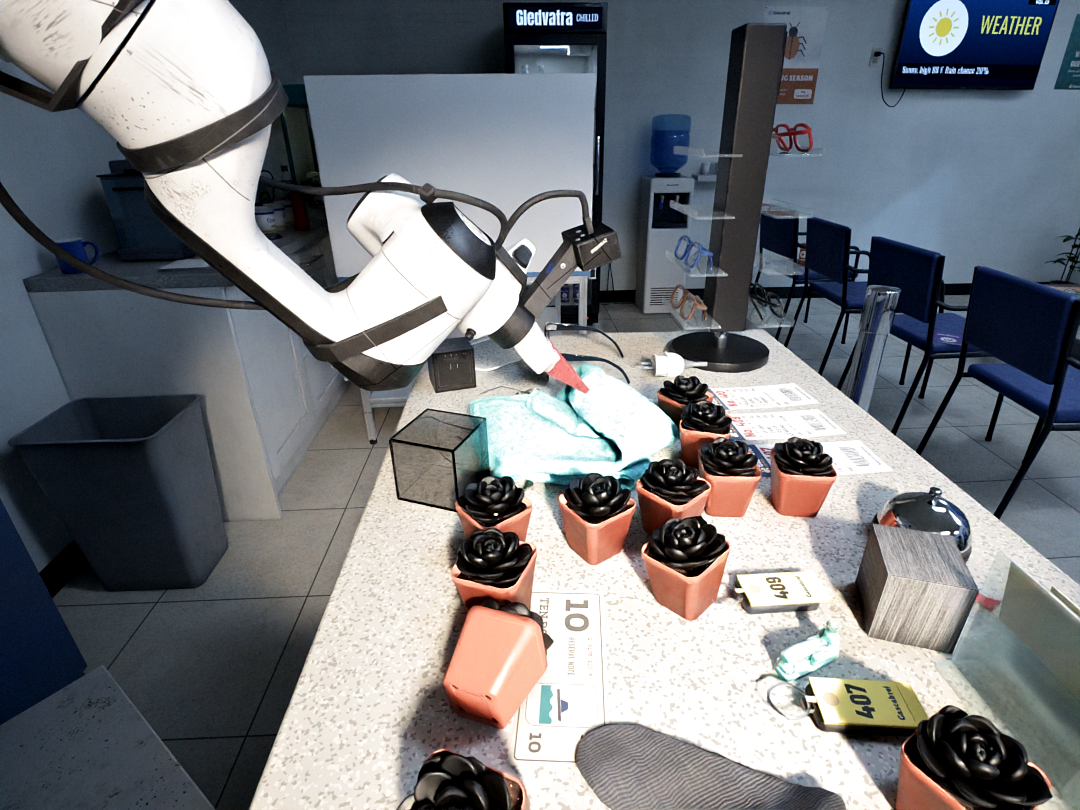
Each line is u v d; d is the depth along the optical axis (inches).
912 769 12.10
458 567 17.26
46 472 60.76
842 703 15.16
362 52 150.95
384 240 19.82
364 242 21.93
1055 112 167.00
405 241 18.97
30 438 61.60
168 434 62.66
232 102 13.42
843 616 18.62
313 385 97.48
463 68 153.96
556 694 16.15
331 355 19.08
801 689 16.21
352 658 17.33
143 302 68.03
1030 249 185.00
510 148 82.33
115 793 19.34
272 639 63.13
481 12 148.61
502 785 10.98
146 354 70.84
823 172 170.99
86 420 69.36
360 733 15.14
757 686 16.32
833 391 34.55
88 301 67.58
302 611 66.84
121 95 12.36
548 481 25.41
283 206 94.81
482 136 81.40
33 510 66.74
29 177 67.50
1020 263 186.90
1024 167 173.49
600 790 13.48
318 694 16.21
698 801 13.38
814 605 18.64
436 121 80.16
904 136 167.76
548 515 23.72
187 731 53.29
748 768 14.09
